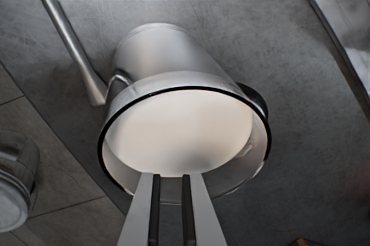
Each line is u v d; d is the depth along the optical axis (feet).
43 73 0.885
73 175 4.599
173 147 0.557
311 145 1.129
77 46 0.816
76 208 4.927
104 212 5.033
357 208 1.347
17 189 3.346
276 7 0.869
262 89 0.993
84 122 0.978
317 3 0.838
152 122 0.528
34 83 0.896
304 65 0.969
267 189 1.210
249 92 0.966
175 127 0.537
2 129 4.096
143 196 0.301
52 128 0.976
